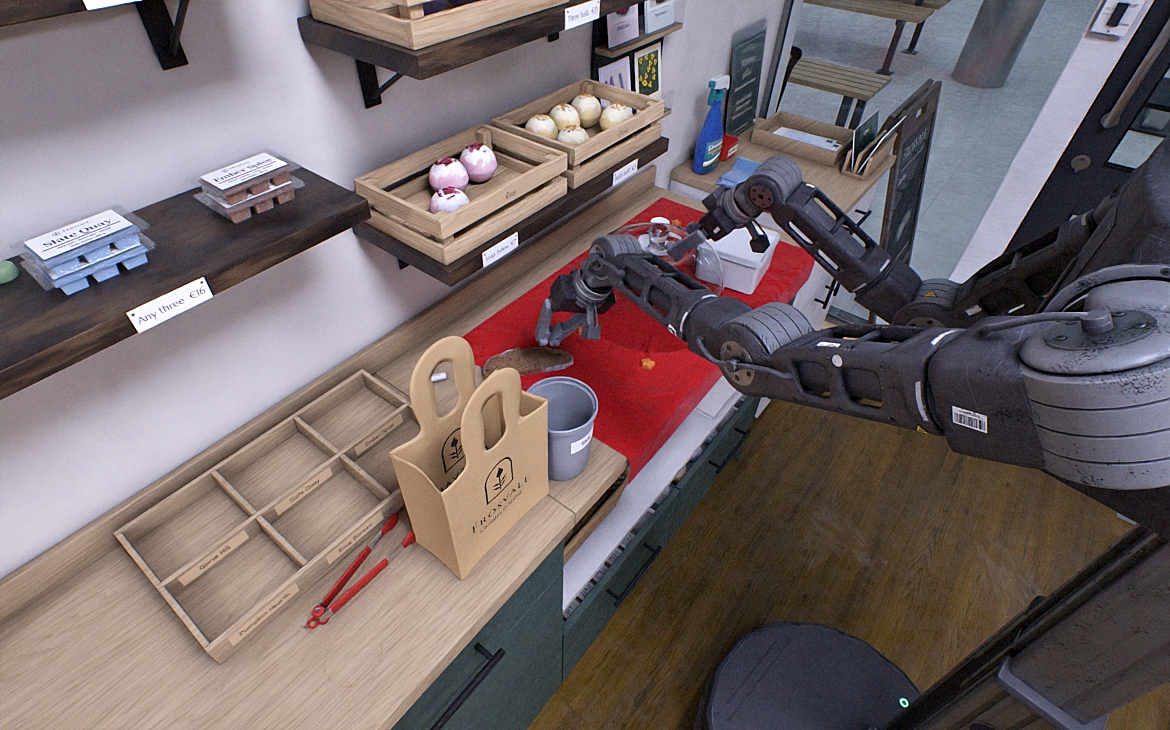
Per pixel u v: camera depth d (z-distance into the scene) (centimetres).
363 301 111.7
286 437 106.6
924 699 108.8
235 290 90.9
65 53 64.0
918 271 304.0
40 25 61.5
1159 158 47.8
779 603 180.0
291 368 105.6
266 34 78.5
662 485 161.1
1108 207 68.8
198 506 97.1
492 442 98.0
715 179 180.8
